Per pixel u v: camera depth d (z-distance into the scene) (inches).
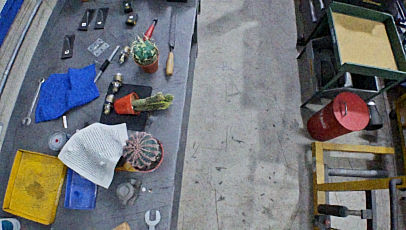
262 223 60.88
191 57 69.15
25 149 30.85
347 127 52.73
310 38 71.35
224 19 83.04
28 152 30.43
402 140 63.24
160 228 28.13
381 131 70.20
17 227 26.65
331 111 55.50
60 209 28.41
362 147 61.92
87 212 28.45
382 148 61.91
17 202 28.22
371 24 53.80
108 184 29.19
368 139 69.22
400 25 78.04
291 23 83.38
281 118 70.88
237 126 69.72
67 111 32.90
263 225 60.71
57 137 29.79
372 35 52.55
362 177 65.24
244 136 68.74
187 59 36.16
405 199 61.56
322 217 53.13
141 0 40.13
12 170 28.56
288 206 62.42
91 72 34.91
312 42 67.79
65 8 39.54
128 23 37.57
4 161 29.45
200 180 64.30
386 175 62.18
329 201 58.52
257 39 80.42
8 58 28.97
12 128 30.89
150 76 35.03
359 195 63.48
